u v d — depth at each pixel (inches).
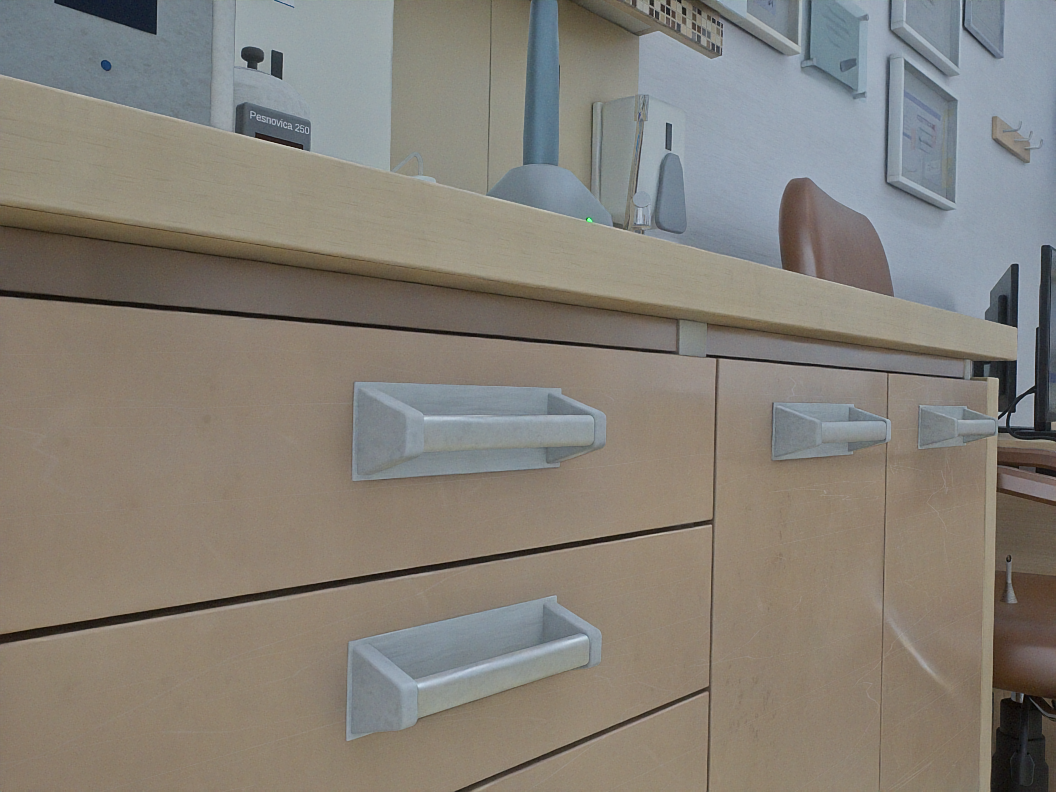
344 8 35.80
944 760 39.57
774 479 27.76
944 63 97.81
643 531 23.52
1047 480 45.04
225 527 14.36
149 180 12.58
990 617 44.20
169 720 13.73
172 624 13.75
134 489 13.29
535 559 19.77
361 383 16.20
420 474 17.25
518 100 50.44
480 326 19.66
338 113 35.67
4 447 12.01
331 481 15.83
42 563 12.38
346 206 15.02
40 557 12.36
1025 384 127.91
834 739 31.21
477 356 18.39
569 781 20.73
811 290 27.65
